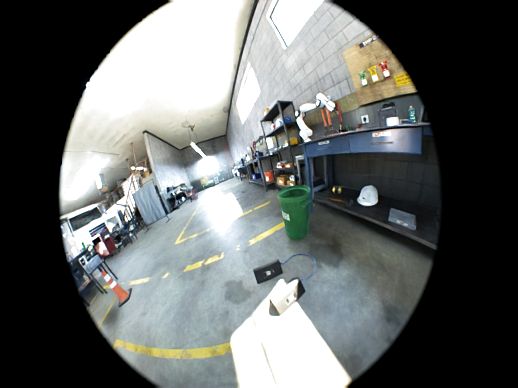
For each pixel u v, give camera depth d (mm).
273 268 706
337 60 439
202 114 4981
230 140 8669
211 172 10527
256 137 3575
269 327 373
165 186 5044
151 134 3937
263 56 1322
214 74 2478
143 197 2885
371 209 573
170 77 1725
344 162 1063
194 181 10097
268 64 1376
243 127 4440
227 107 5178
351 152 536
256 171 4938
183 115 4226
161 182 4669
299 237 944
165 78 1642
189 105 3690
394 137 194
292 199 798
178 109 3559
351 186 1056
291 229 951
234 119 5311
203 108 4445
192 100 3380
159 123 3668
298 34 516
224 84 3205
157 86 1729
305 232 933
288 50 839
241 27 924
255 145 3737
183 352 218
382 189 612
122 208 4213
